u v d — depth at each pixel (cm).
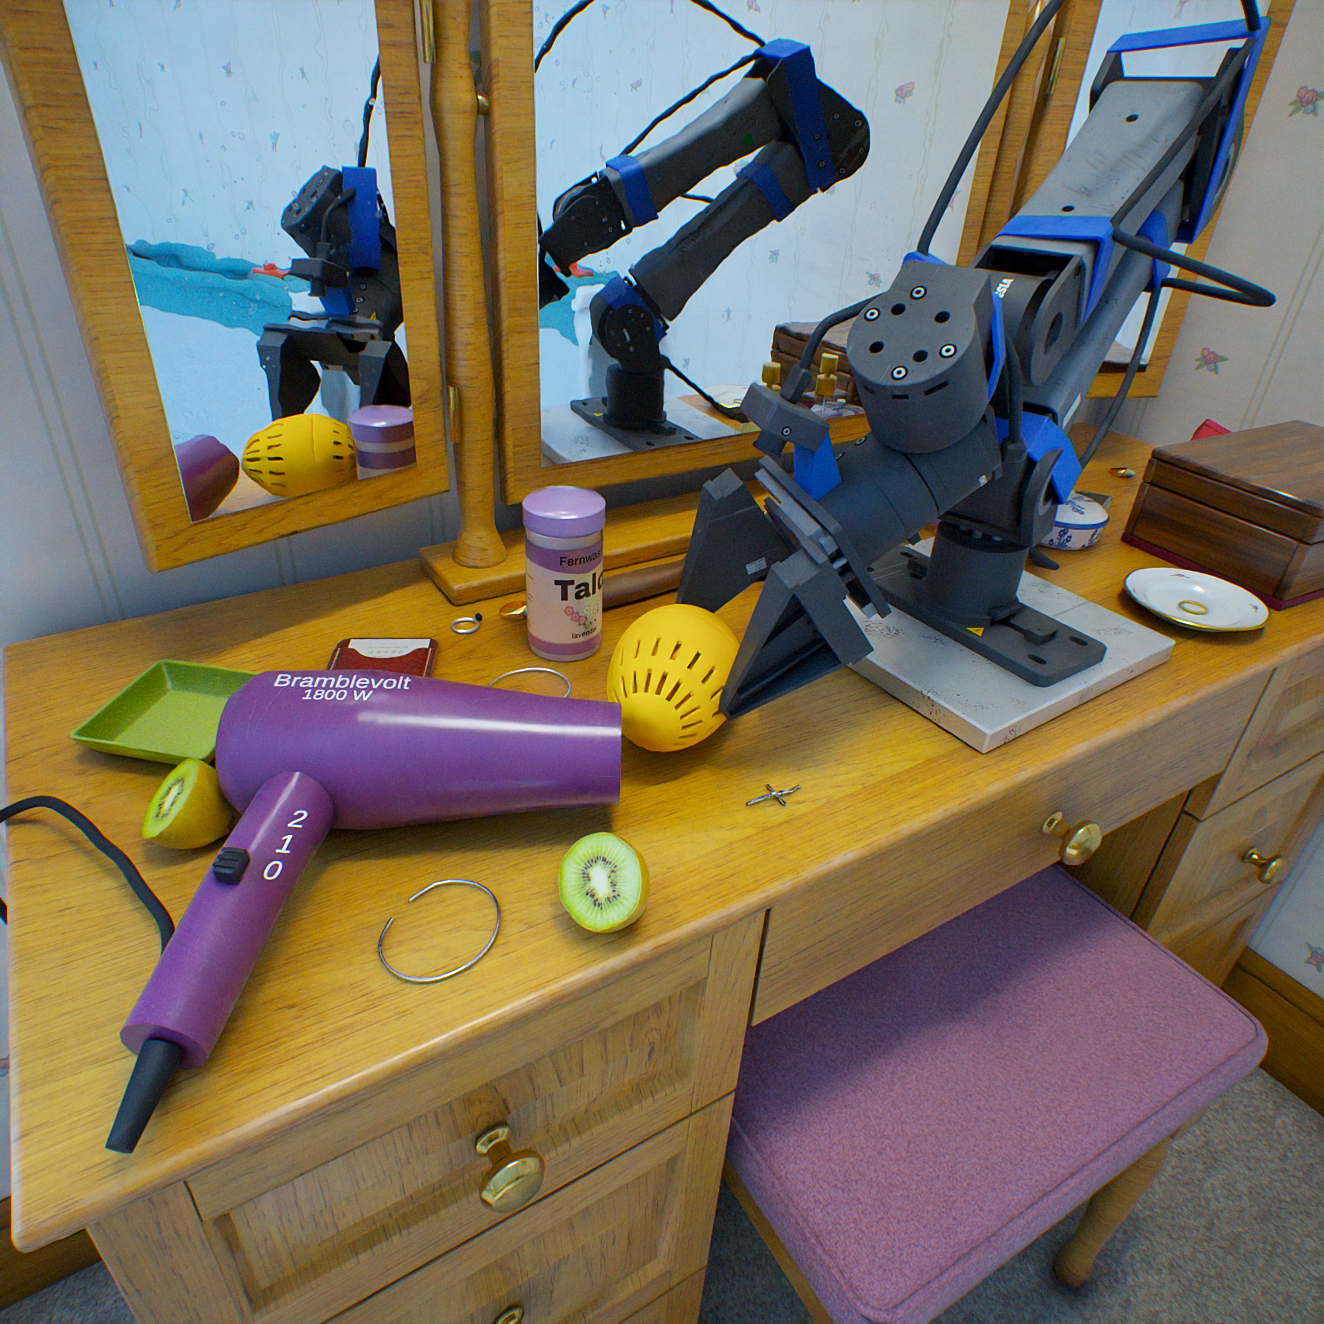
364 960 41.2
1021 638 62.4
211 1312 40.5
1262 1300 98.2
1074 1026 74.7
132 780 51.1
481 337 62.6
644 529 78.1
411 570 74.2
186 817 44.4
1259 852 96.0
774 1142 65.1
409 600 69.9
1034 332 48.6
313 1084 36.0
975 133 43.4
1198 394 109.0
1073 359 57.7
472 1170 47.4
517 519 82.4
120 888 44.3
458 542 71.1
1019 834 60.9
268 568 72.6
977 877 60.7
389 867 46.1
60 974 40.0
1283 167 96.1
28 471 60.8
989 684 59.1
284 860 40.5
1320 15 90.6
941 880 58.0
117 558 66.3
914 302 43.2
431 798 44.6
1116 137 55.1
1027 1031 73.8
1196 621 70.0
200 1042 34.2
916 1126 65.1
